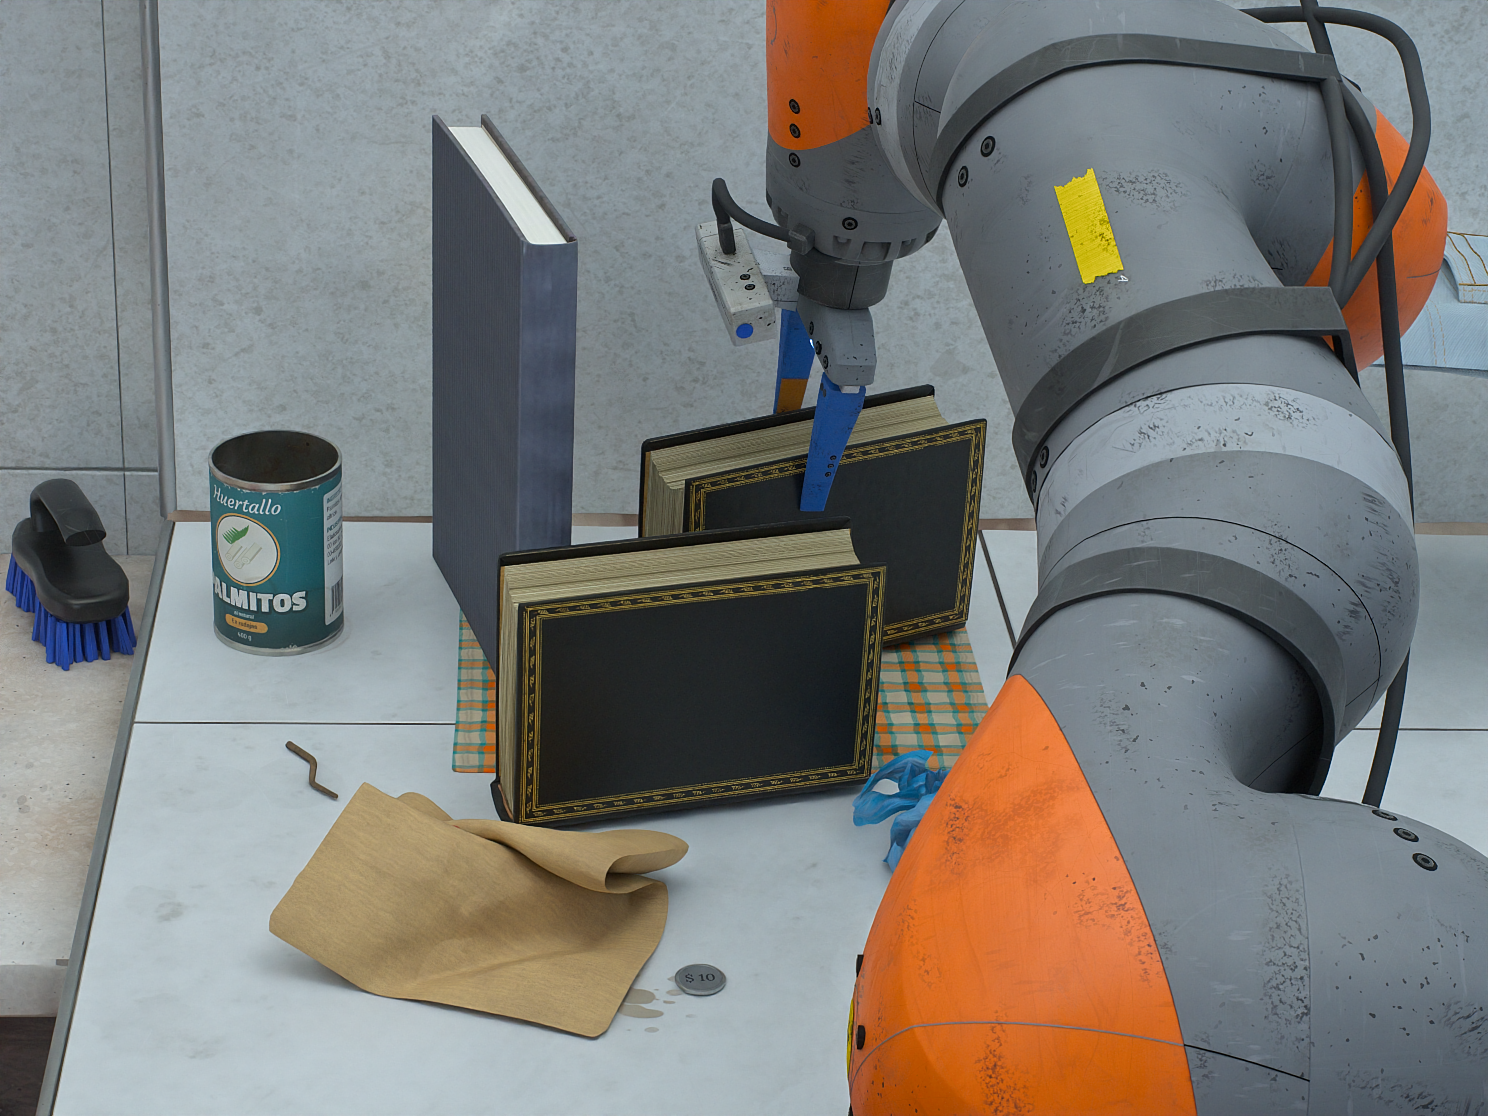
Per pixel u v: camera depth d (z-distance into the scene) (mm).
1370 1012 929
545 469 1712
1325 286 1246
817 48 1600
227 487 1799
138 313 2008
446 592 1921
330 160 1897
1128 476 1104
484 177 1741
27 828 1773
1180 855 962
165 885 1616
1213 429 1103
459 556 1887
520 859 1573
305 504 1802
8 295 1996
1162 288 1146
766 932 1602
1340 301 1152
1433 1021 932
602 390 1977
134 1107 1449
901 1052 963
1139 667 1031
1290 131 1227
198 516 1994
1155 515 1083
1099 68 1200
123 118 1950
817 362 1978
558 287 1666
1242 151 1211
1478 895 967
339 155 1896
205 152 1890
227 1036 1501
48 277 1993
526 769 1646
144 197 1973
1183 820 974
